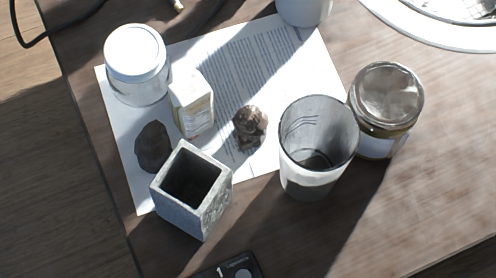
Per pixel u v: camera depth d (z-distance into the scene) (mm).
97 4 1026
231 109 974
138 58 897
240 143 935
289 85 992
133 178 930
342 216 919
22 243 1610
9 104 1746
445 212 926
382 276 890
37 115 1737
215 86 987
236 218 914
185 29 1023
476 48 1024
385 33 1031
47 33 1005
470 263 1626
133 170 934
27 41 1818
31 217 1635
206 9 1037
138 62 895
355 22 1037
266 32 1024
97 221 1637
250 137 929
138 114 966
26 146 1704
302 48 1016
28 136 1715
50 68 1790
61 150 1703
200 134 953
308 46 1018
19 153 1696
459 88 1000
